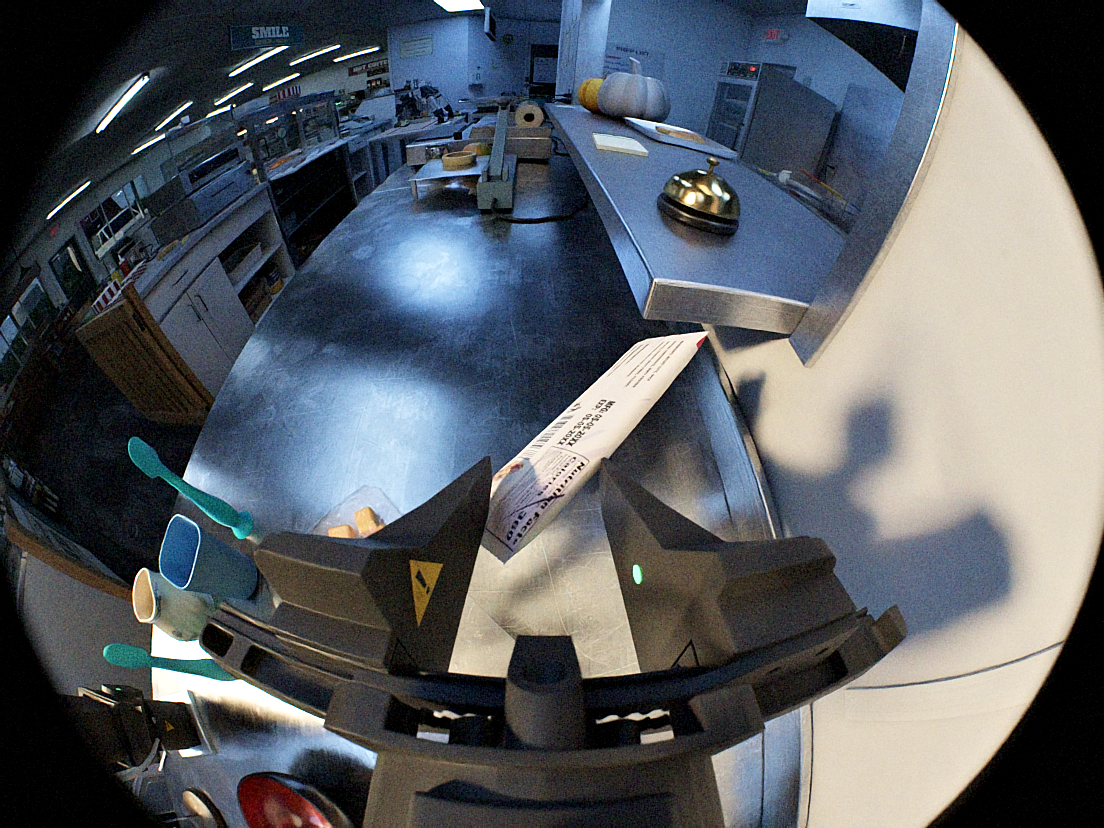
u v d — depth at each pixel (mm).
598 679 51
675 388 413
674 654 59
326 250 604
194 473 285
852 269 158
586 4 759
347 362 408
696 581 55
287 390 376
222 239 1104
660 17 1655
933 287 99
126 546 743
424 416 367
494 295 501
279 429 340
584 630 251
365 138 2371
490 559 284
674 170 408
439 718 51
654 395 140
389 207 738
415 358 417
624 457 352
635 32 1853
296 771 124
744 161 1777
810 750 122
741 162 1728
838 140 1364
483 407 379
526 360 424
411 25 2786
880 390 154
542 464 125
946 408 100
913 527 117
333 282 523
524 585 272
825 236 352
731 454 322
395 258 568
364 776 143
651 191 317
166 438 1190
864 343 165
